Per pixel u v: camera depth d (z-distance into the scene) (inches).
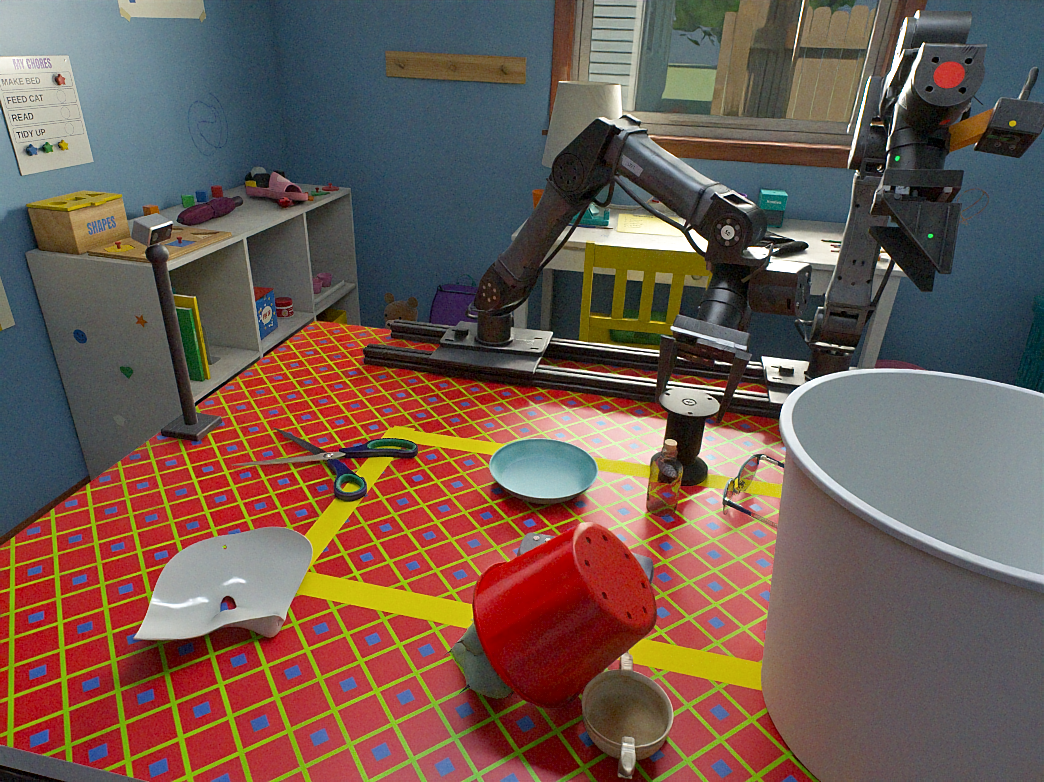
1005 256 100.27
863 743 20.88
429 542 32.93
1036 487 24.63
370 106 110.62
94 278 71.18
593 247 79.06
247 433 41.13
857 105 98.52
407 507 35.28
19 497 75.28
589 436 42.22
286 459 38.19
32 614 28.21
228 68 99.73
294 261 97.55
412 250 119.58
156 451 39.08
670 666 26.92
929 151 29.58
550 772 22.90
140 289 70.53
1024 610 16.37
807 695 22.22
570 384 47.36
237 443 40.11
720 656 27.45
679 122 104.36
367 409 44.24
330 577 30.60
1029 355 98.65
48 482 78.65
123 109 82.22
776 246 85.27
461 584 30.50
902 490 27.03
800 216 103.81
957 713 18.58
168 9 87.16
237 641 27.28
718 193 36.10
